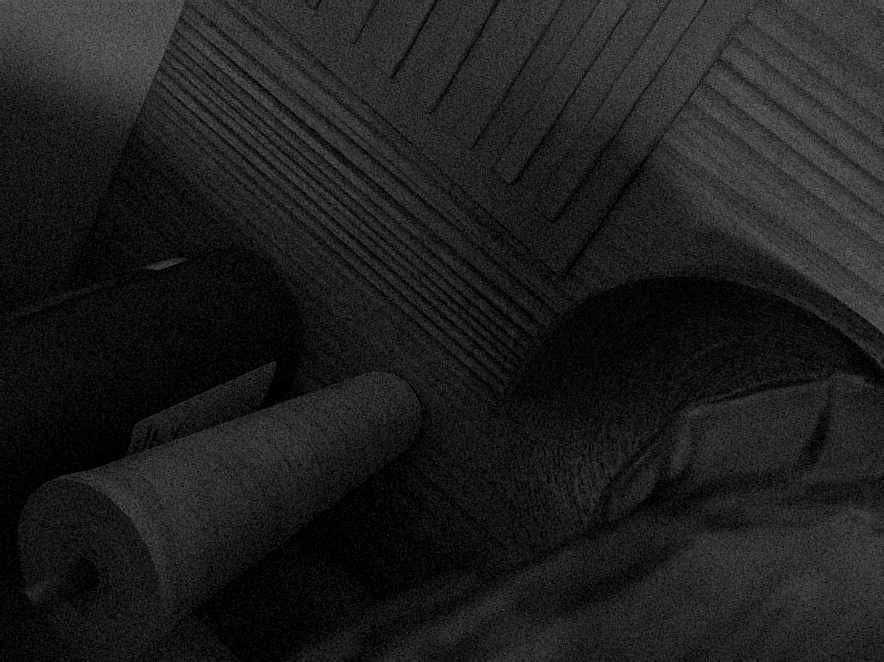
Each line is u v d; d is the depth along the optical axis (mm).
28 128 466
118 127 503
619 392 409
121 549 366
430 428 475
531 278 439
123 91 491
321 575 475
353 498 500
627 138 406
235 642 550
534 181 425
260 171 484
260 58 471
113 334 427
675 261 413
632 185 414
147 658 535
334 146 465
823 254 390
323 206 474
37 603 358
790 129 385
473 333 456
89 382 414
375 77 445
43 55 447
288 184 479
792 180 389
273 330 474
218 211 498
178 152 500
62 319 422
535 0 407
